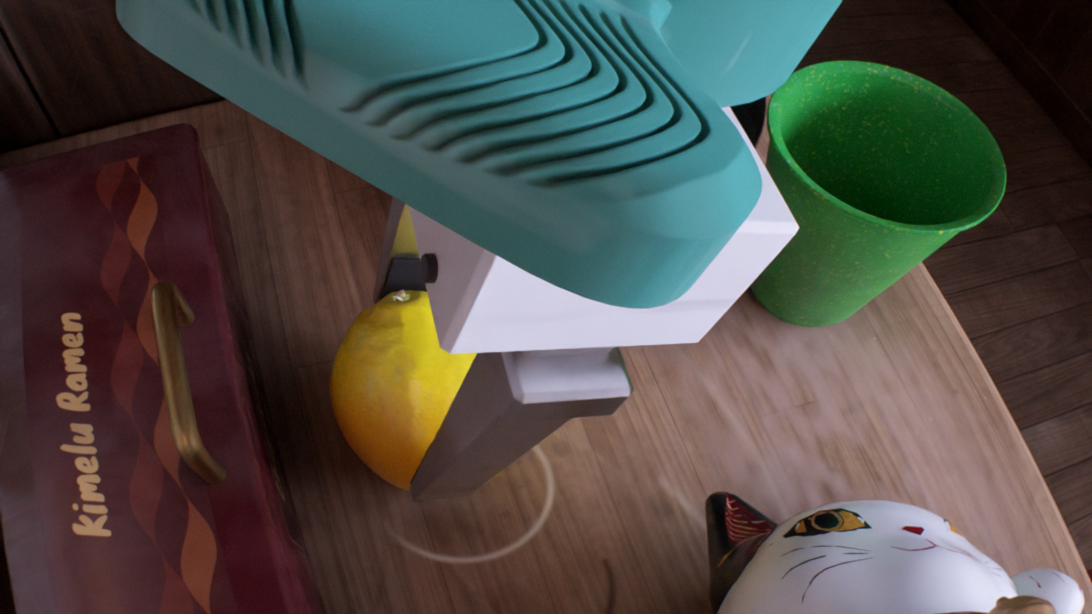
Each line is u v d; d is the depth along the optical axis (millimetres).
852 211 252
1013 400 1320
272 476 270
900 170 317
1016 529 302
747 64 126
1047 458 1262
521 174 89
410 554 293
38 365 255
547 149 88
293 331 340
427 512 302
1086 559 1161
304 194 378
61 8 329
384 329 263
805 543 230
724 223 90
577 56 96
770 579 222
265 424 291
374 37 91
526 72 92
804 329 349
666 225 88
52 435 242
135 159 303
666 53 103
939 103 287
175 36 101
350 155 100
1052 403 1318
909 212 321
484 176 91
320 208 374
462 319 146
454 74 89
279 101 99
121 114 401
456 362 262
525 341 157
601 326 158
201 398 252
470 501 305
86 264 277
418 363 259
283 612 218
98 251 280
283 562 228
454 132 91
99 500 232
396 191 100
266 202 374
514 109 88
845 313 332
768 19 118
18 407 246
